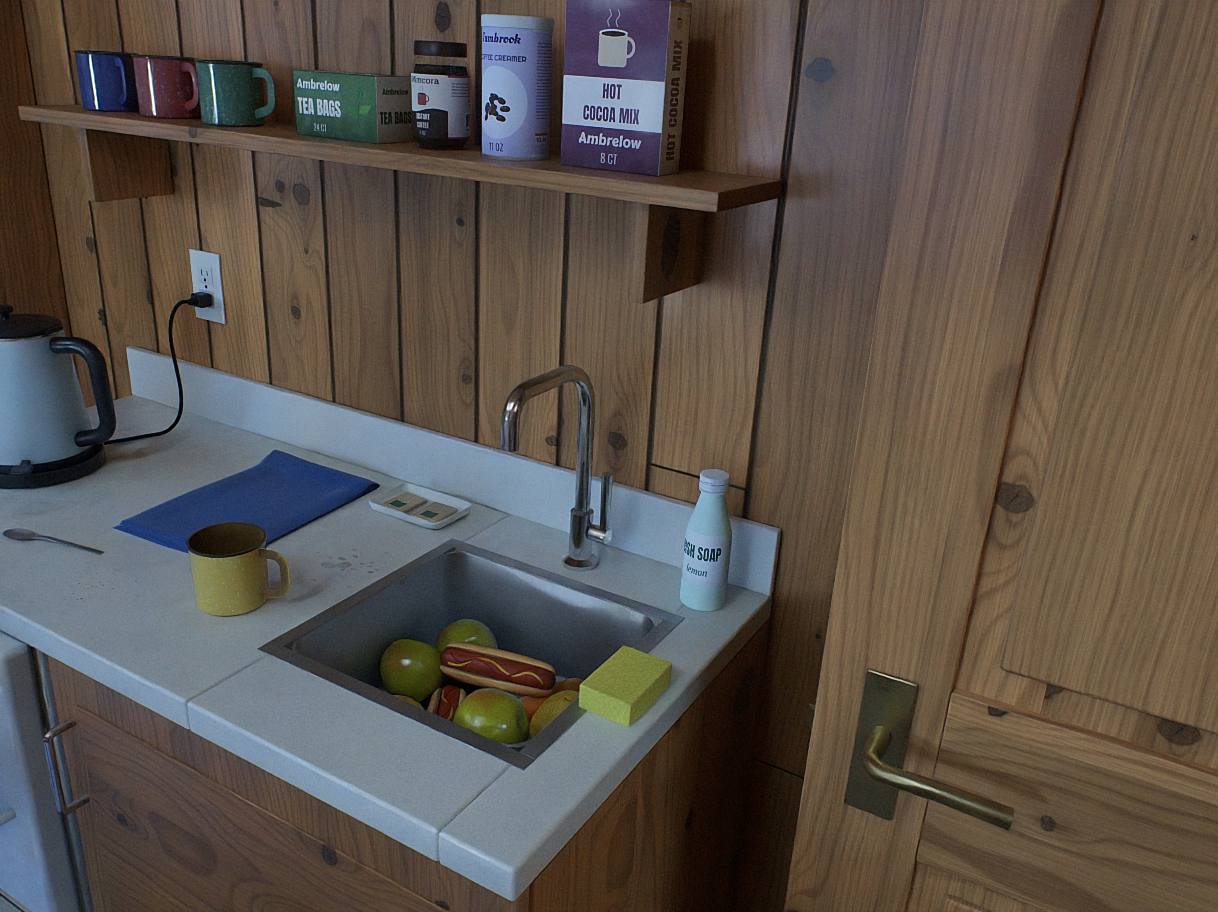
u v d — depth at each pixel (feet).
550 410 4.464
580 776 3.030
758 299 3.800
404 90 4.069
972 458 2.513
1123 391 2.315
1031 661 2.618
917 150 2.353
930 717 2.790
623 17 3.361
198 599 3.750
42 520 4.398
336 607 3.847
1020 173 2.264
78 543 4.221
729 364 3.944
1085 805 2.652
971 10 2.211
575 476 4.437
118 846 3.887
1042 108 2.203
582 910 3.149
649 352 4.114
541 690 3.863
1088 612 2.508
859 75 3.373
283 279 5.082
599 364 4.257
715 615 3.951
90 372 4.647
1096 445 2.379
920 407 2.536
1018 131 2.240
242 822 3.358
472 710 3.263
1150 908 2.653
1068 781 2.654
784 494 3.992
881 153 3.412
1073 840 2.699
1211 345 2.202
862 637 2.815
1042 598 2.553
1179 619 2.409
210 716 3.214
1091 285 2.281
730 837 4.456
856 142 3.444
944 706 2.759
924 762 2.842
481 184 4.290
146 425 5.513
